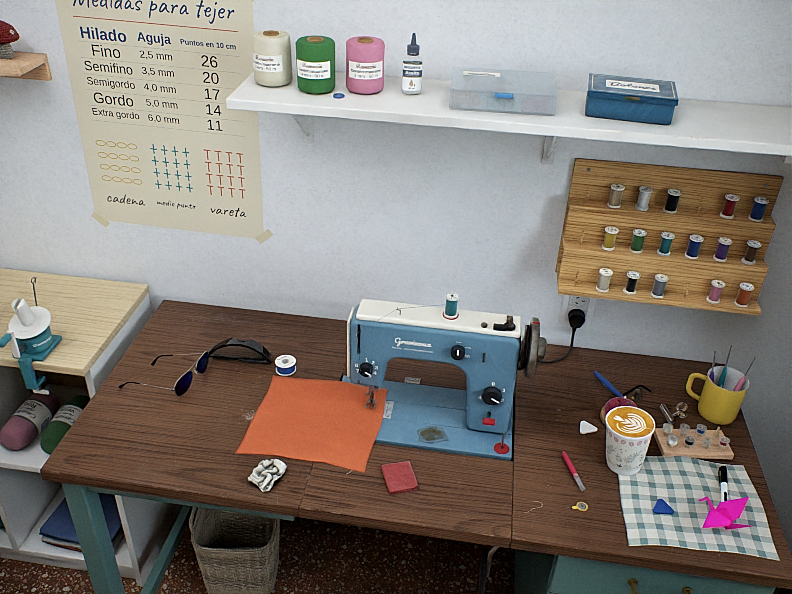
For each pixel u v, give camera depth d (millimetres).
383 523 1366
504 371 1450
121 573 2110
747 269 1545
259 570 1994
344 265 1801
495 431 1537
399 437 1530
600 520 1374
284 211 1745
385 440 1522
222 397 1621
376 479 1440
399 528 1367
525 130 1335
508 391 1475
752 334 1731
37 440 1962
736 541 1342
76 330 1737
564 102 1426
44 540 2083
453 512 1380
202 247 1836
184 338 1789
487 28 1453
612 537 1343
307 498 1397
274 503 1386
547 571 1473
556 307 1773
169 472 1440
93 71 1627
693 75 1442
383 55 1407
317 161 1663
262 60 1416
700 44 1409
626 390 1677
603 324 1778
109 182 1774
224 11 1513
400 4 1454
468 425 1543
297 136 1637
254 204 1746
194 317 1860
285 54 1422
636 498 1418
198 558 1992
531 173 1601
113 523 2112
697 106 1428
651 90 1343
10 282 1894
